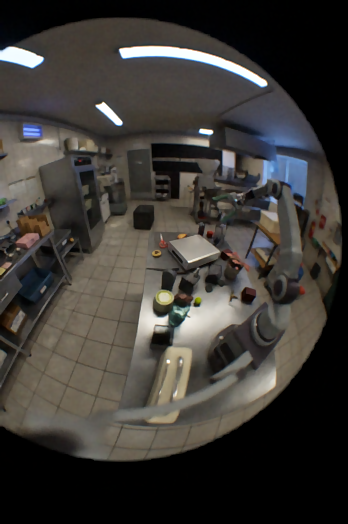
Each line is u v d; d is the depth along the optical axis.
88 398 0.598
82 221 2.183
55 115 1.632
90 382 0.756
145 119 2.602
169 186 4.915
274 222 1.074
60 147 2.211
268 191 0.262
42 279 1.693
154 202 5.000
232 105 0.917
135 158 4.773
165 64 0.498
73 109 1.599
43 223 1.372
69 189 1.928
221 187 2.718
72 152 2.578
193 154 4.105
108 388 0.705
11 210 1.456
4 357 0.636
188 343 0.395
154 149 4.399
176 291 0.637
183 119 2.330
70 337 1.194
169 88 1.032
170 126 3.108
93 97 1.309
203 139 3.665
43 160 1.901
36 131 1.531
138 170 5.010
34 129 1.427
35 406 0.364
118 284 1.857
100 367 0.904
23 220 1.367
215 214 3.098
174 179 4.849
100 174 4.459
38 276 1.749
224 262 0.742
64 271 1.754
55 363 0.898
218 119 1.747
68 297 1.703
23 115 1.142
